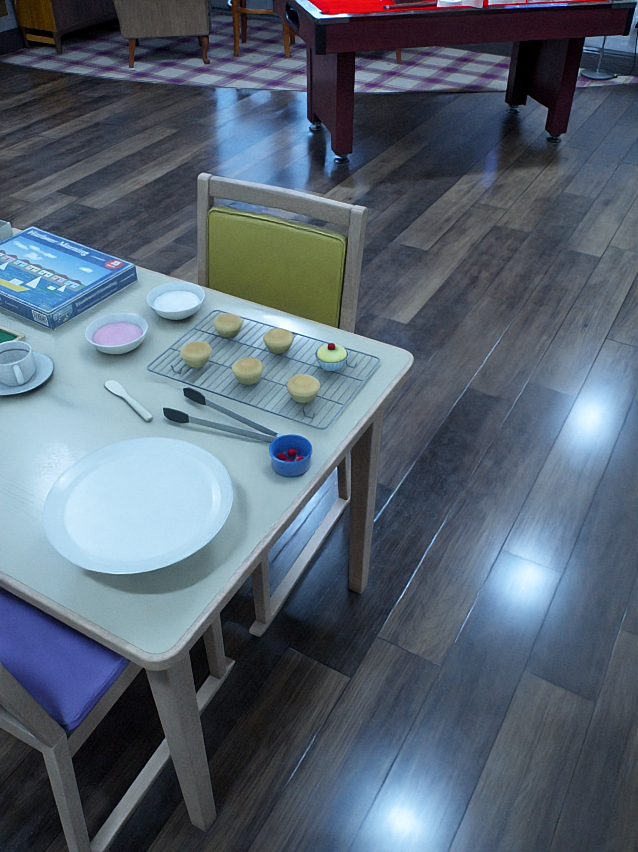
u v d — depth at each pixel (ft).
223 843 5.067
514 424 8.407
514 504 7.479
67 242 6.127
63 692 4.257
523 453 8.046
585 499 7.535
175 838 5.088
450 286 10.683
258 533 3.967
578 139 15.159
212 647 5.648
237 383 4.946
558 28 12.921
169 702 4.008
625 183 13.503
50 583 3.710
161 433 4.566
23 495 4.164
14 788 5.330
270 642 6.268
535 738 5.643
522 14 12.607
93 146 14.701
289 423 4.643
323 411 4.733
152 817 5.192
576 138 15.201
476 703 5.860
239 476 4.289
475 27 12.537
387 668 6.090
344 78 13.079
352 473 5.758
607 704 5.854
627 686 5.971
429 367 9.210
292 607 6.536
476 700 5.879
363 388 4.914
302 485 4.238
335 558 6.950
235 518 4.046
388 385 4.943
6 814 5.192
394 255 11.367
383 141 14.965
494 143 14.935
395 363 5.125
